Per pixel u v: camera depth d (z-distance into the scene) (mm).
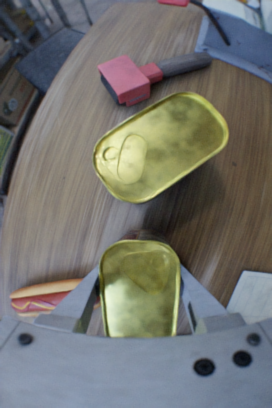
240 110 184
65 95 203
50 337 52
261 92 179
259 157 184
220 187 190
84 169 202
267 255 185
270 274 183
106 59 197
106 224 201
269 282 184
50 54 594
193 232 193
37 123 207
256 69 174
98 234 202
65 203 205
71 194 204
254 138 184
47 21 1041
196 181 192
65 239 206
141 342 53
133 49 194
